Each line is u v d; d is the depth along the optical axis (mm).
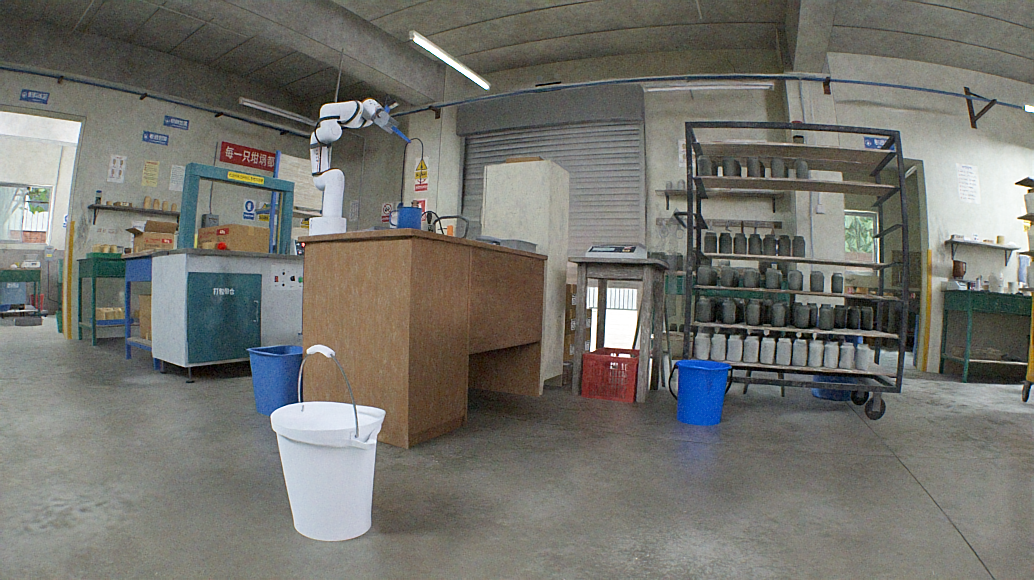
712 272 2530
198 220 5076
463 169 5854
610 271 2692
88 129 3579
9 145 5165
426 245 1756
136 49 3858
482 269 2120
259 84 5563
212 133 5066
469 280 2028
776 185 2330
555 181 2794
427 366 1805
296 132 6129
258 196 5853
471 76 4129
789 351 2267
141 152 4240
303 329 1947
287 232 3279
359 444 978
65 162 6378
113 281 4130
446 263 1876
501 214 2862
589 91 4938
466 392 2056
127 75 3850
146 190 4383
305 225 6646
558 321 2942
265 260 2891
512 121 5360
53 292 6494
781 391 2739
